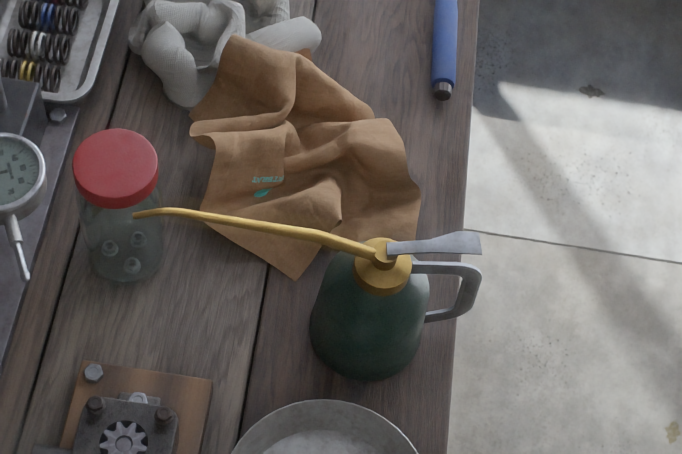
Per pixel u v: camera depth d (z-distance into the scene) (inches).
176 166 37.23
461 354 72.30
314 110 37.94
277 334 34.39
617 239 78.31
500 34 87.27
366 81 40.00
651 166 82.03
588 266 76.87
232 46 36.17
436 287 35.86
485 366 72.03
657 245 78.40
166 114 38.31
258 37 38.50
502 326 73.70
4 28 39.40
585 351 73.37
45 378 32.82
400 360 33.32
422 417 33.46
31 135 35.18
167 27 37.53
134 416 30.28
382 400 33.61
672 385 72.73
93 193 30.24
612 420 70.96
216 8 38.31
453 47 40.19
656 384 72.64
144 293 34.64
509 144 81.68
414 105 39.66
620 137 83.15
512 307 74.54
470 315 73.88
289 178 37.32
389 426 31.52
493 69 85.30
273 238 35.47
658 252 78.10
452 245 30.32
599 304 75.37
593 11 89.68
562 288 75.72
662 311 75.61
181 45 37.50
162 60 37.32
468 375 71.57
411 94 39.91
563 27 88.39
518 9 88.89
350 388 33.70
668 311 75.66
